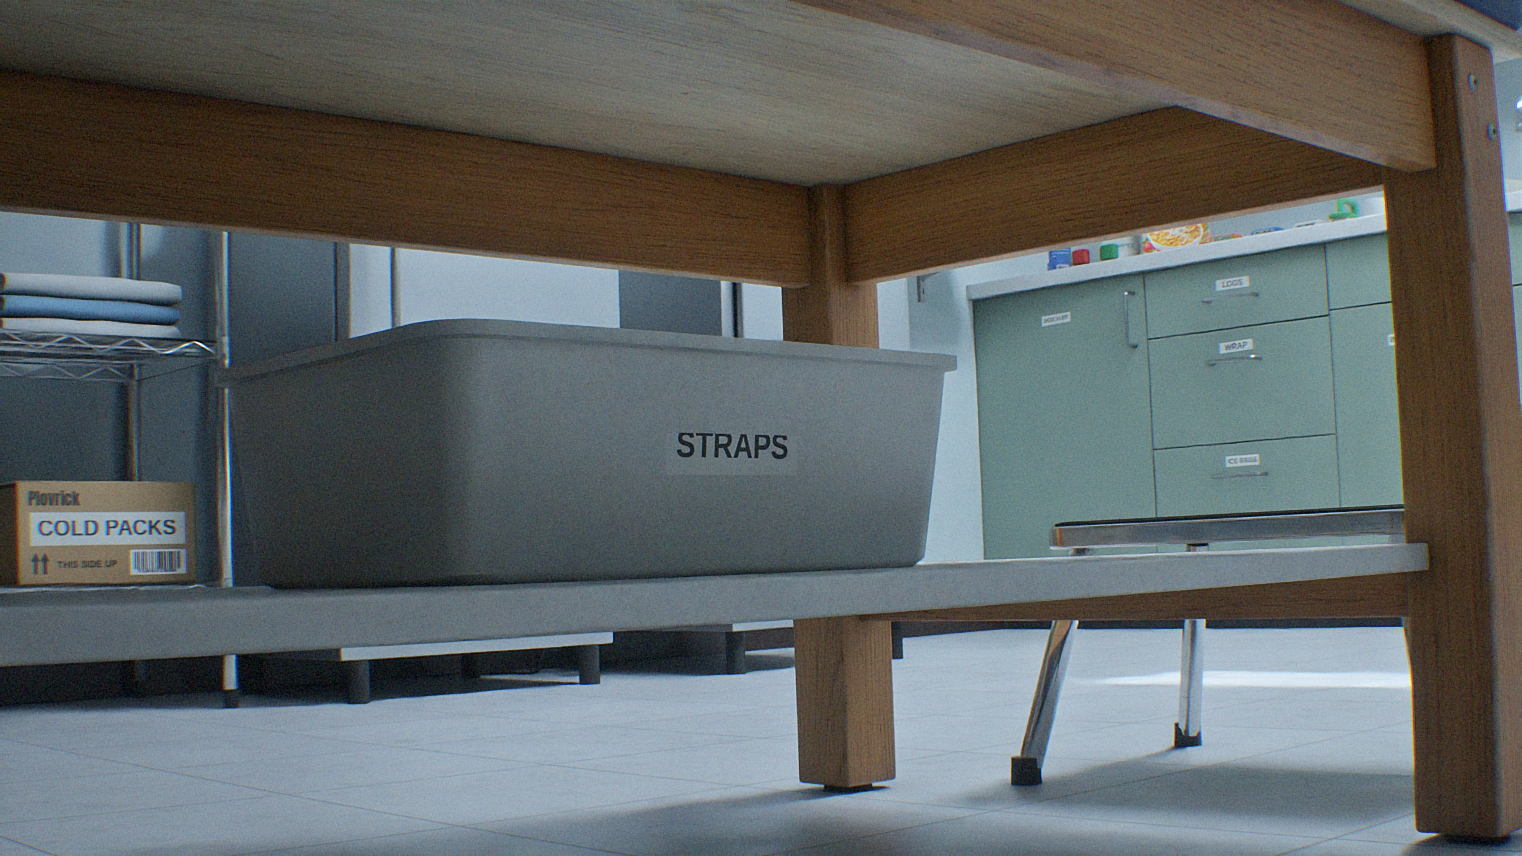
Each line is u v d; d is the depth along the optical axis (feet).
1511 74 13.549
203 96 3.871
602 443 2.790
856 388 3.177
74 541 8.628
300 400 2.939
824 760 5.087
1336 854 3.661
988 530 15.044
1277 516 4.643
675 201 4.818
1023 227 4.673
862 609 2.511
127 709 8.898
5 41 3.367
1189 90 3.062
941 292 14.953
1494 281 3.735
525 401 2.686
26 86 3.580
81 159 3.660
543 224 4.506
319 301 9.150
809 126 4.449
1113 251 14.645
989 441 15.053
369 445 2.786
